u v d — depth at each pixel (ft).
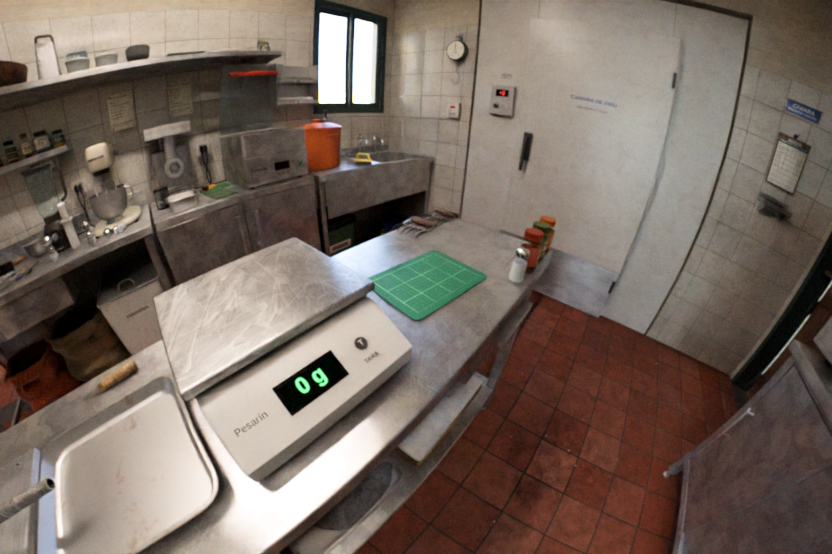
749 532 0.826
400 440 1.095
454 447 3.575
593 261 5.765
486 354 2.133
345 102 6.722
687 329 4.836
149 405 0.911
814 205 1.998
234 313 1.069
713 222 3.779
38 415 0.568
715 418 3.356
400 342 1.290
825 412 0.678
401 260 2.272
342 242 6.568
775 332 3.002
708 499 1.546
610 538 2.164
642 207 4.596
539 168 5.736
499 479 3.139
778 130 2.126
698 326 4.614
